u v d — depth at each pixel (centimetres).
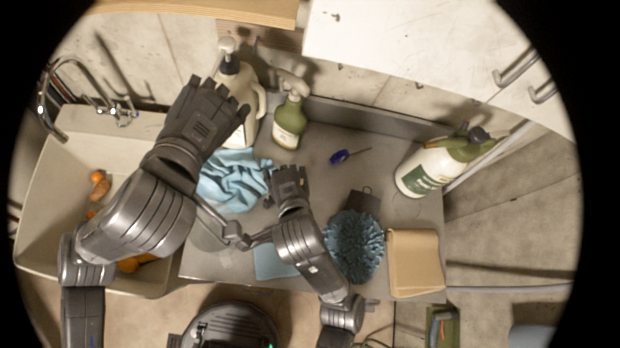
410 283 71.6
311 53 32.4
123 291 66.6
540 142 76.7
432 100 71.8
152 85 78.1
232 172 74.7
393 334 155.7
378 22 26.9
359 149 84.1
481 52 27.8
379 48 30.3
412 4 24.0
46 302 130.6
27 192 68.4
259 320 124.4
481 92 34.1
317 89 74.2
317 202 76.9
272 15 36.8
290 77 55.7
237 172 72.3
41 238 76.0
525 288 70.0
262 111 66.6
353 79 68.7
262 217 73.2
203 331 115.7
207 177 70.7
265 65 67.3
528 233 78.8
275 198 49.9
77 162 90.6
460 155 58.3
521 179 84.3
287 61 65.2
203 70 70.7
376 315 157.7
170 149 25.9
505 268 86.4
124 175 105.3
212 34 58.6
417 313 136.7
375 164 83.4
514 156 88.4
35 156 76.4
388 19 26.3
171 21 55.1
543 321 65.8
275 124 72.1
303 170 52.2
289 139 74.3
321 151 81.9
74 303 37.6
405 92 70.6
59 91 80.7
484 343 88.6
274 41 57.2
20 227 65.7
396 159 85.1
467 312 101.2
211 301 146.8
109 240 24.8
